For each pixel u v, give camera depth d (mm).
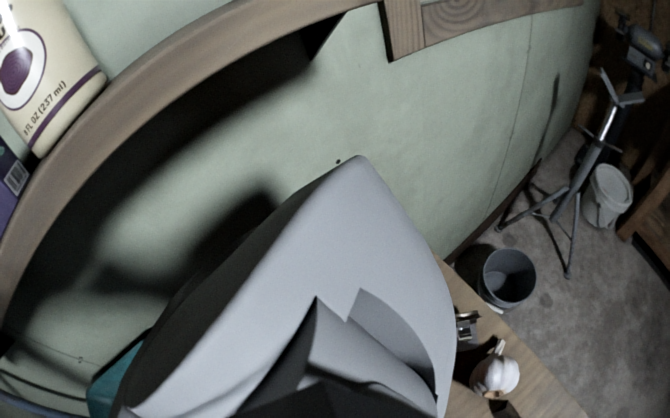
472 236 1124
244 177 288
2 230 59
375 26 251
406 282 72
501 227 1202
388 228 76
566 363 750
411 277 75
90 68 74
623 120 840
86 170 61
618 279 833
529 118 732
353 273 57
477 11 290
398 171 459
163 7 129
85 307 229
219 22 62
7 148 57
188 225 278
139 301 290
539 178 1325
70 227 174
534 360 220
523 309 973
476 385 204
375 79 303
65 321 209
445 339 79
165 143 207
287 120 275
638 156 987
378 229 71
